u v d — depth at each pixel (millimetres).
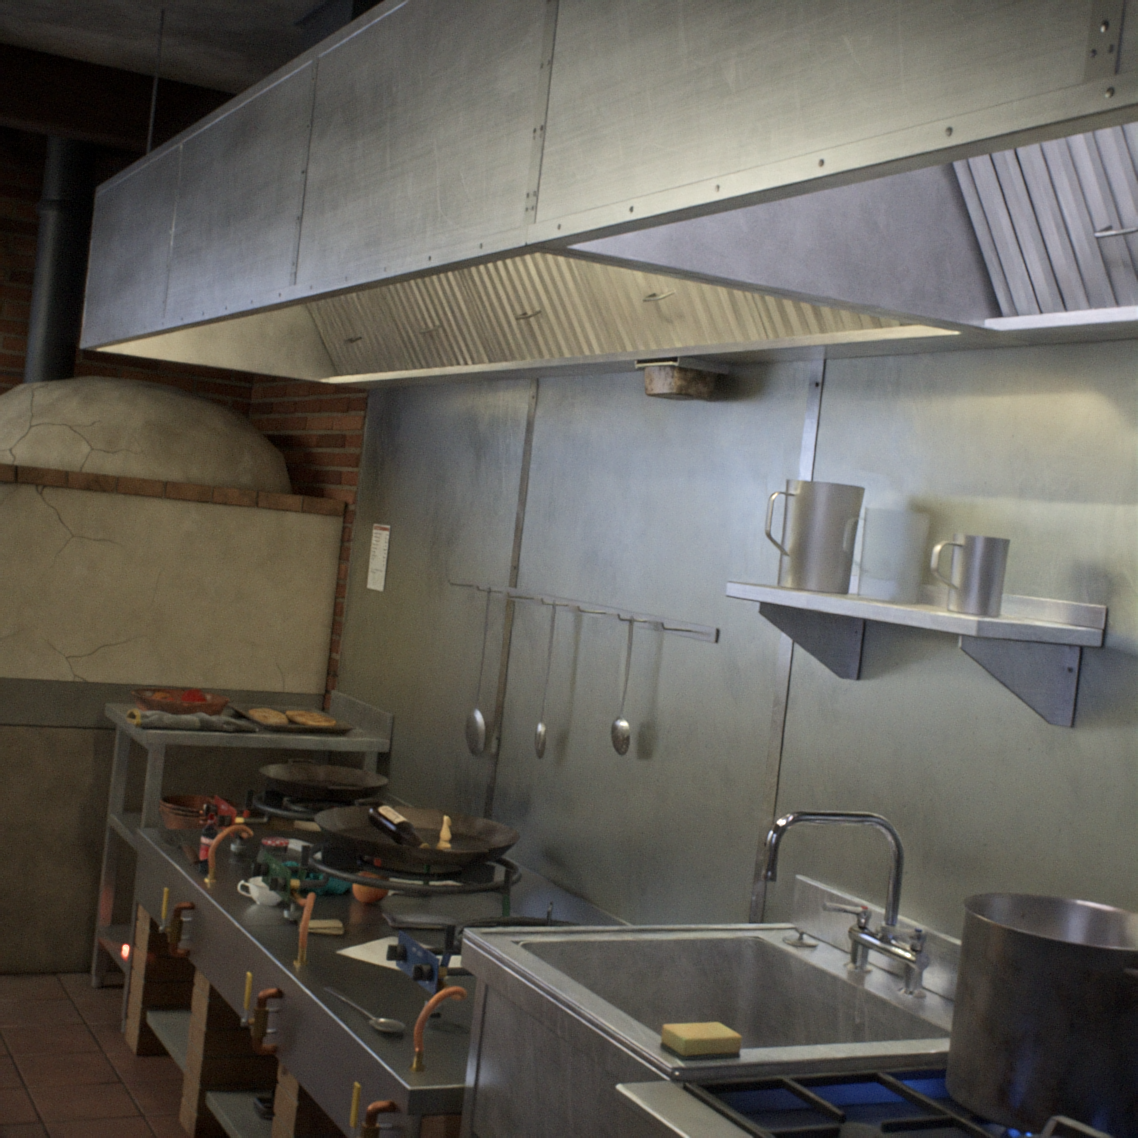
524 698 4403
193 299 4000
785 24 1796
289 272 3326
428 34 2751
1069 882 2624
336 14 4629
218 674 5618
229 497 5582
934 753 2934
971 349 2934
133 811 5521
